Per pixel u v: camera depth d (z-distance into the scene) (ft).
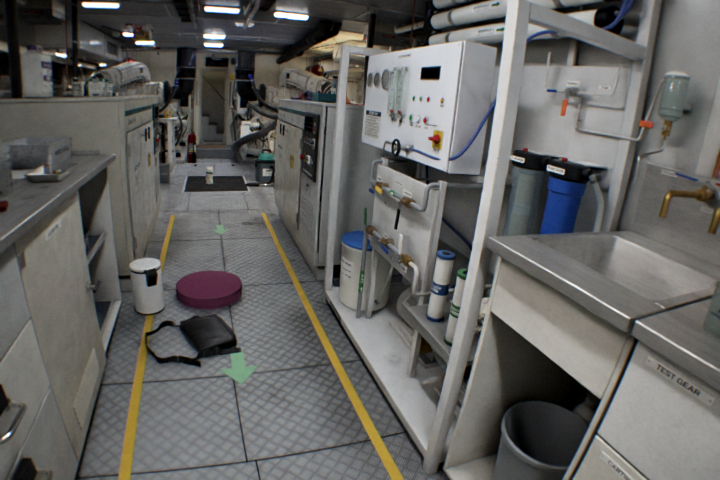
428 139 4.754
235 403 5.118
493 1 4.889
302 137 9.215
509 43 2.833
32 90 6.032
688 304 2.204
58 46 13.933
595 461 2.202
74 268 4.091
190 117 28.278
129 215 7.061
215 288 7.660
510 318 3.104
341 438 4.737
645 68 3.350
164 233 10.903
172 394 5.092
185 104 22.187
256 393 5.361
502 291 3.193
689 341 1.722
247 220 12.657
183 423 4.631
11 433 2.112
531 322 2.880
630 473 1.958
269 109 22.802
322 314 7.615
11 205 3.046
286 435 4.693
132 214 7.178
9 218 2.732
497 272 3.248
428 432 4.554
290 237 11.509
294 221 10.184
